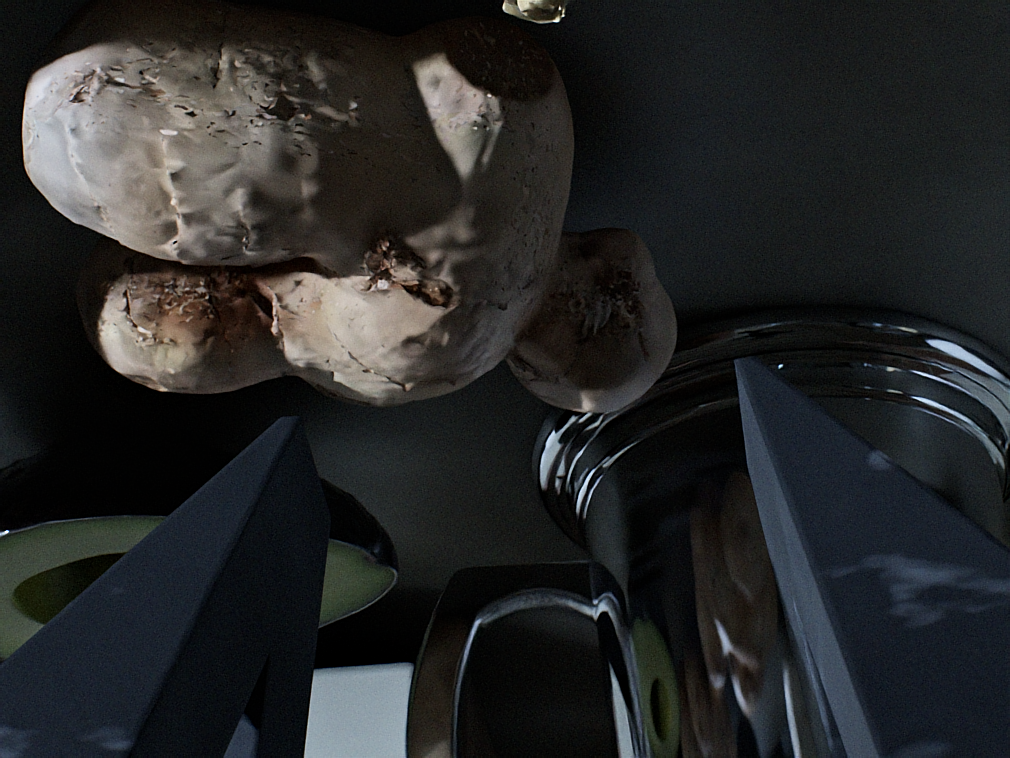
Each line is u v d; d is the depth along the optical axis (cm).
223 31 30.9
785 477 12.8
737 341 40.4
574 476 43.4
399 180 31.6
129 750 11.0
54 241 37.8
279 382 41.8
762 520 14.5
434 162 31.7
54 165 31.0
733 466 39.9
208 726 12.3
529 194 32.5
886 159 37.0
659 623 39.2
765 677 37.3
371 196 31.6
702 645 38.2
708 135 36.2
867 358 40.7
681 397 41.0
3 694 11.7
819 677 12.9
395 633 51.1
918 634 11.0
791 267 39.5
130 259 34.3
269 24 31.3
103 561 43.2
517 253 33.0
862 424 40.2
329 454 44.2
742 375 14.2
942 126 36.3
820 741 13.1
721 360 40.6
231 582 12.9
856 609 11.3
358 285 33.2
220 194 31.0
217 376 35.1
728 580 38.6
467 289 33.0
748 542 38.9
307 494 14.6
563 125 32.7
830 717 12.7
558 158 32.8
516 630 51.3
